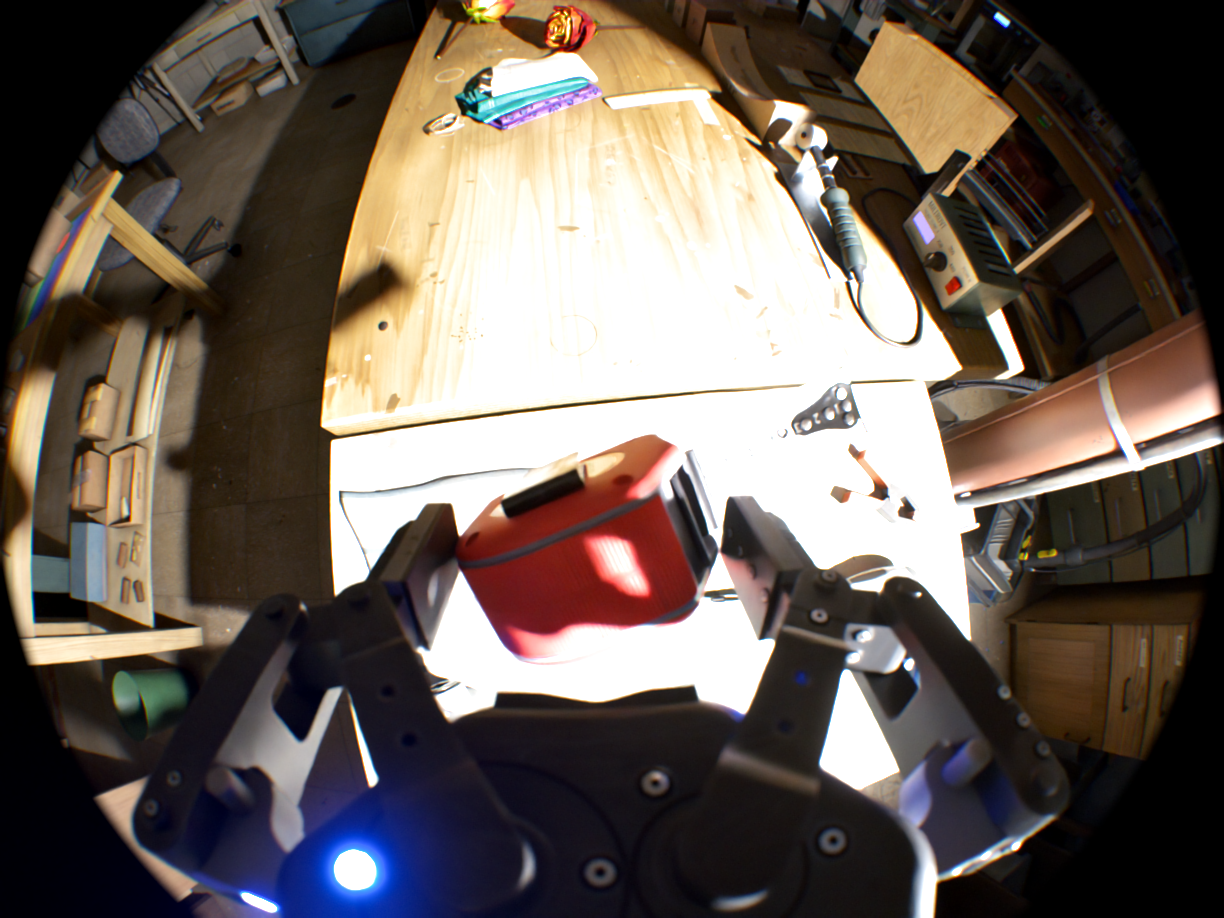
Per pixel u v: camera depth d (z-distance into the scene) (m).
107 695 0.814
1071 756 0.741
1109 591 0.804
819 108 0.458
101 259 0.745
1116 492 0.753
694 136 0.419
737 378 0.352
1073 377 0.255
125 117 0.503
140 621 0.769
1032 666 0.906
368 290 0.351
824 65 0.513
